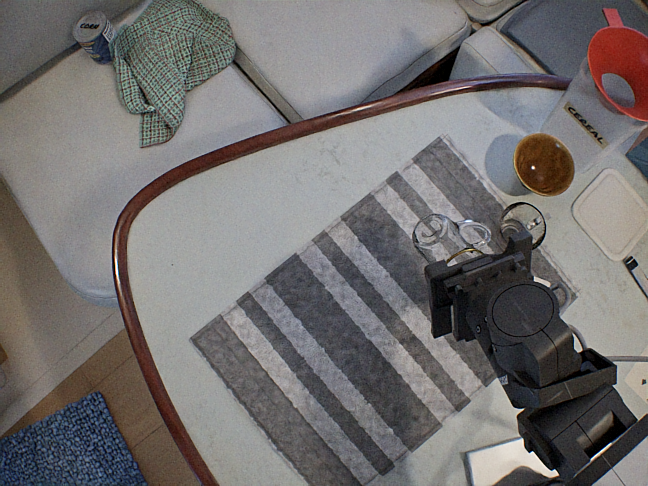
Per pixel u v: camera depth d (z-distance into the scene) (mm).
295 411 736
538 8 1139
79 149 1112
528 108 822
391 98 815
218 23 1160
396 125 819
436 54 1199
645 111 612
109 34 1076
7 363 1451
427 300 763
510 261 522
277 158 812
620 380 735
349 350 751
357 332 756
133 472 1373
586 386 422
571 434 406
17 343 1463
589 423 406
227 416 739
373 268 773
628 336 748
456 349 748
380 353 750
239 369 749
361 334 755
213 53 1137
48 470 1373
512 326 419
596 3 1151
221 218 795
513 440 711
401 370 744
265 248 785
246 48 1172
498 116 820
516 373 439
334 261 776
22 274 1505
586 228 779
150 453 1402
